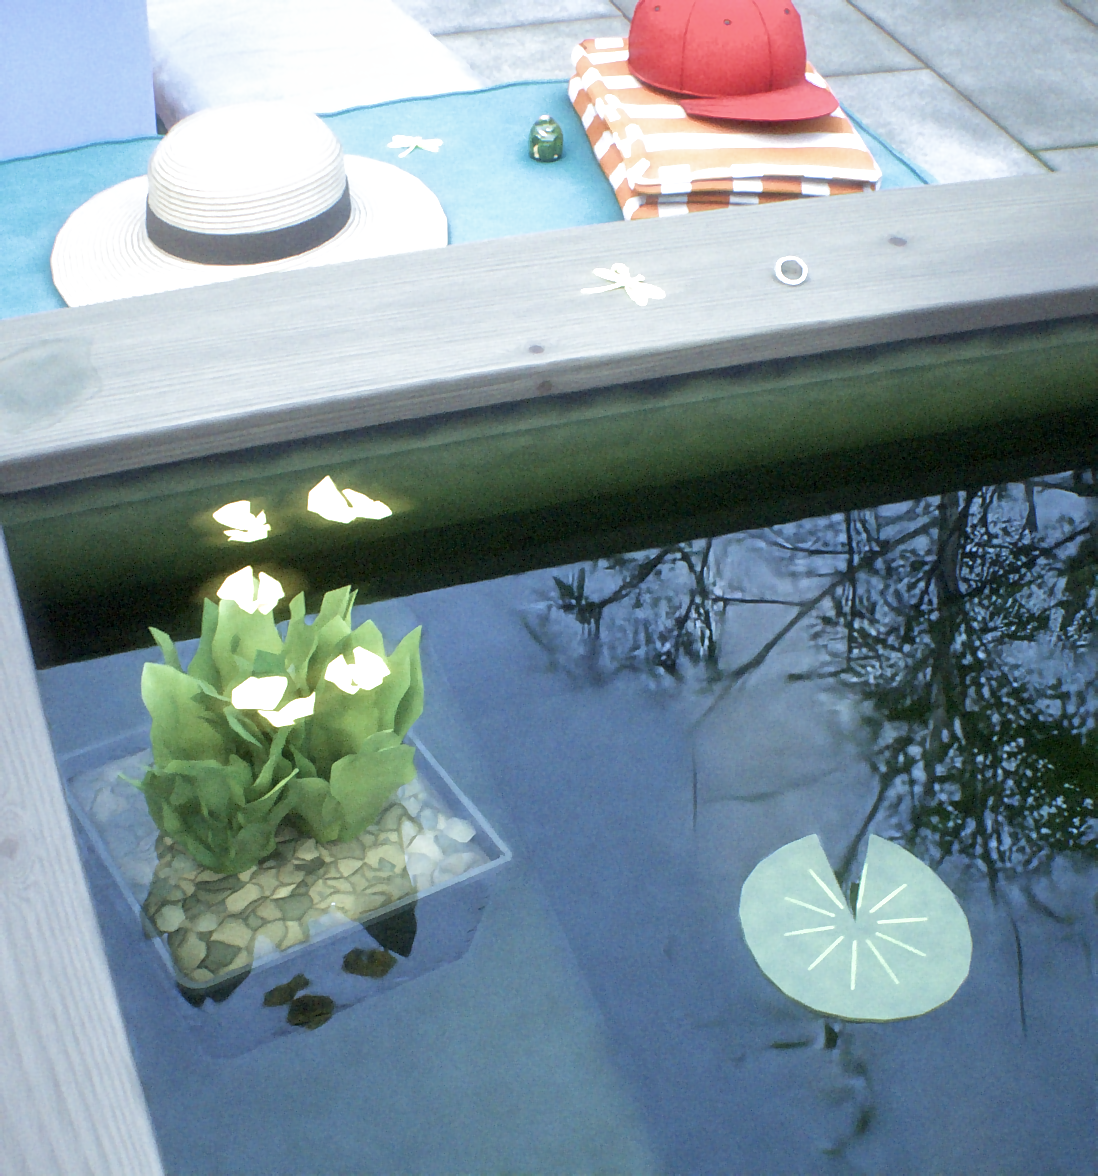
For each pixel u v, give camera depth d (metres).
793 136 1.875
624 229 1.377
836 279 1.335
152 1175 0.794
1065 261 1.371
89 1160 0.799
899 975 0.991
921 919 1.019
